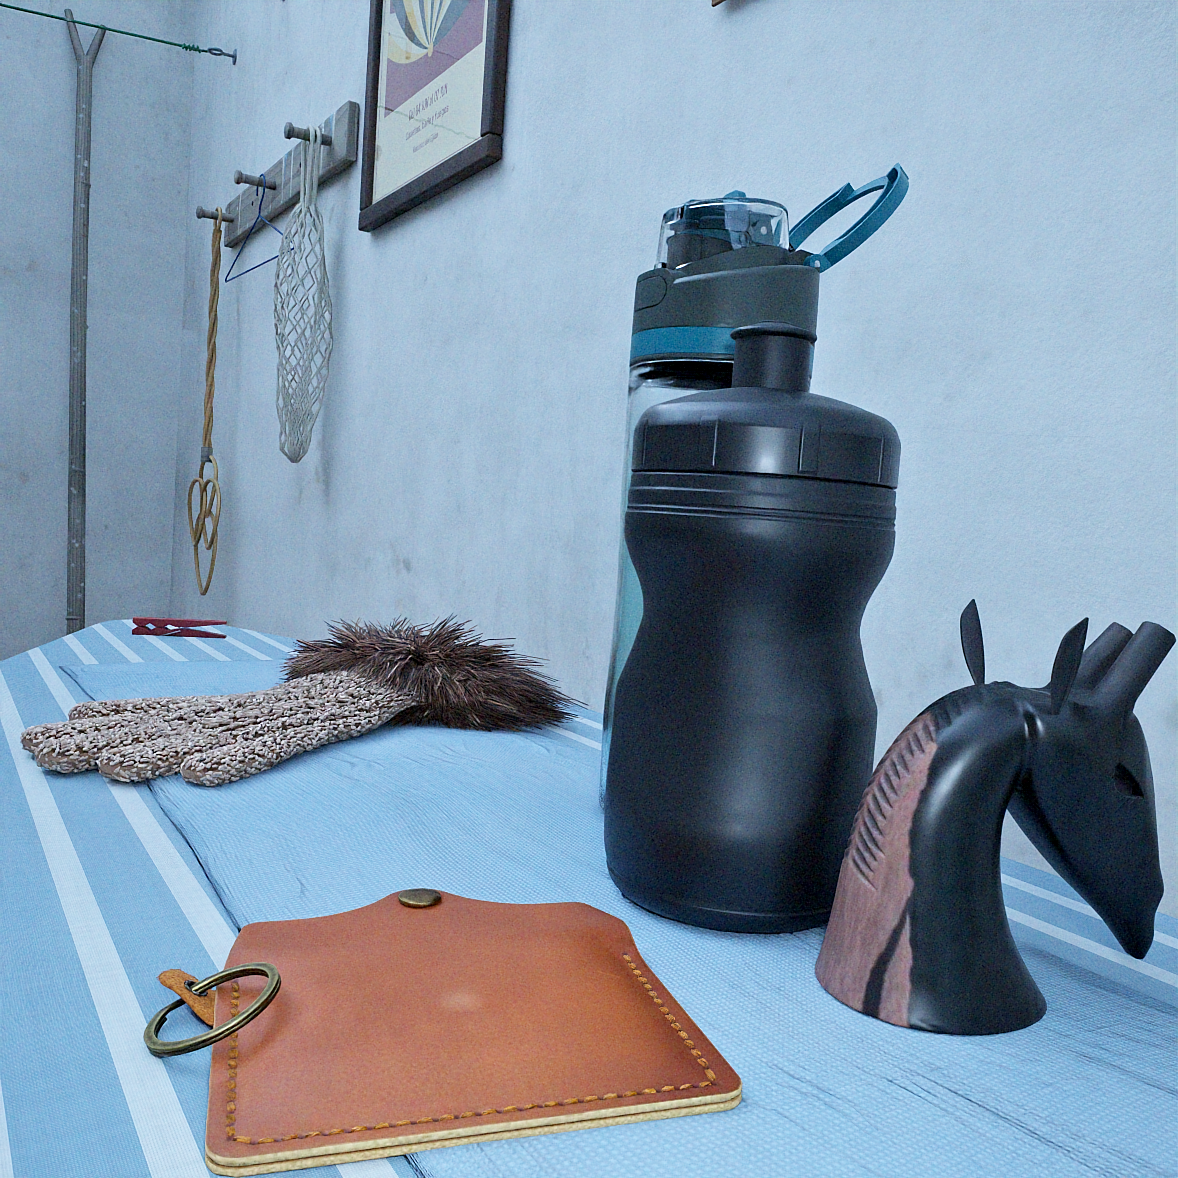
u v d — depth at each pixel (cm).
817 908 31.9
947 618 54.9
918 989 26.6
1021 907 36.7
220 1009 24.4
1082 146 49.2
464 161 101.9
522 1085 21.9
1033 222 51.2
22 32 199.5
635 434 33.7
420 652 59.6
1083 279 48.9
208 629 95.1
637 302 42.3
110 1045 23.5
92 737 45.9
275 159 163.2
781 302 40.0
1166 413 45.5
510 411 96.1
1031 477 51.0
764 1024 26.3
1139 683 27.6
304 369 134.3
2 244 200.9
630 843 32.8
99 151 208.0
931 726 28.0
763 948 31.0
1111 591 47.4
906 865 27.1
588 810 44.1
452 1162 20.0
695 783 31.6
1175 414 45.2
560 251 89.3
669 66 76.8
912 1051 25.4
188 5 213.9
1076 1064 25.2
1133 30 47.2
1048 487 50.2
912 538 57.0
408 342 116.7
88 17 204.9
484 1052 22.7
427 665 59.5
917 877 27.0
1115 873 28.4
